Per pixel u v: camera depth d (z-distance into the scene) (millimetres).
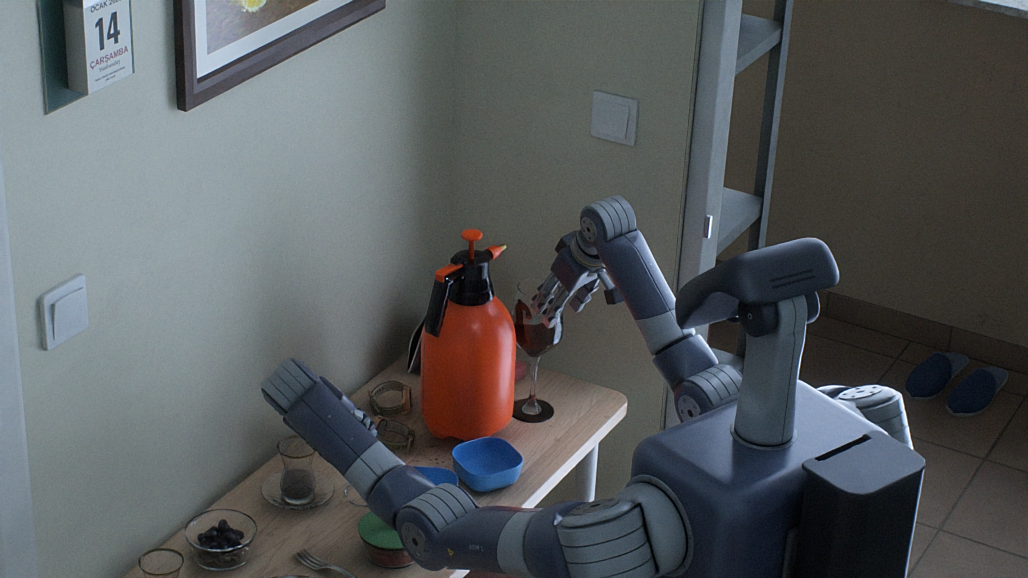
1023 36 4587
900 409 2497
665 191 3215
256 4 2745
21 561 2600
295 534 2919
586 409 3269
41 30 2370
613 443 3478
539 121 3285
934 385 4796
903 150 4856
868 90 4839
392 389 3270
